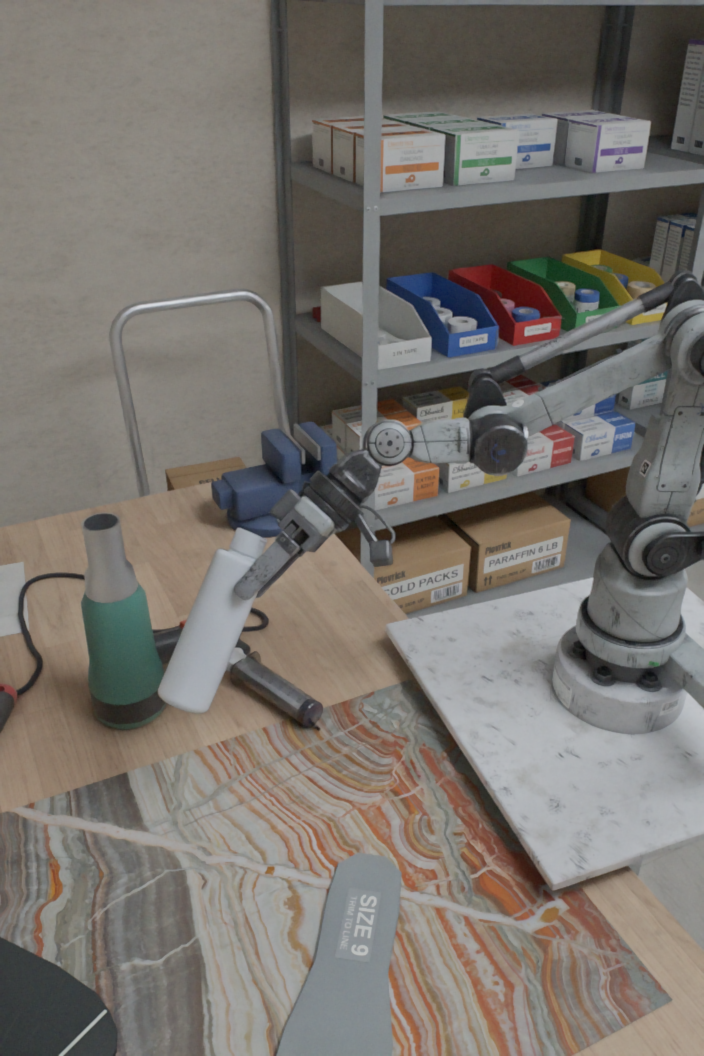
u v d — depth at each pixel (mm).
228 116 2007
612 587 914
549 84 2318
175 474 2043
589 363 2831
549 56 2282
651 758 931
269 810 911
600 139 1988
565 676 980
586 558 2666
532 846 836
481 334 2053
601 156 2010
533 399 836
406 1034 719
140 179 1988
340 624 1174
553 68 2302
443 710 989
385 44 2086
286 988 751
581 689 961
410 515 2185
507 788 895
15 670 1091
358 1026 718
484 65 2216
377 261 1824
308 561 1298
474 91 2237
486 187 1873
